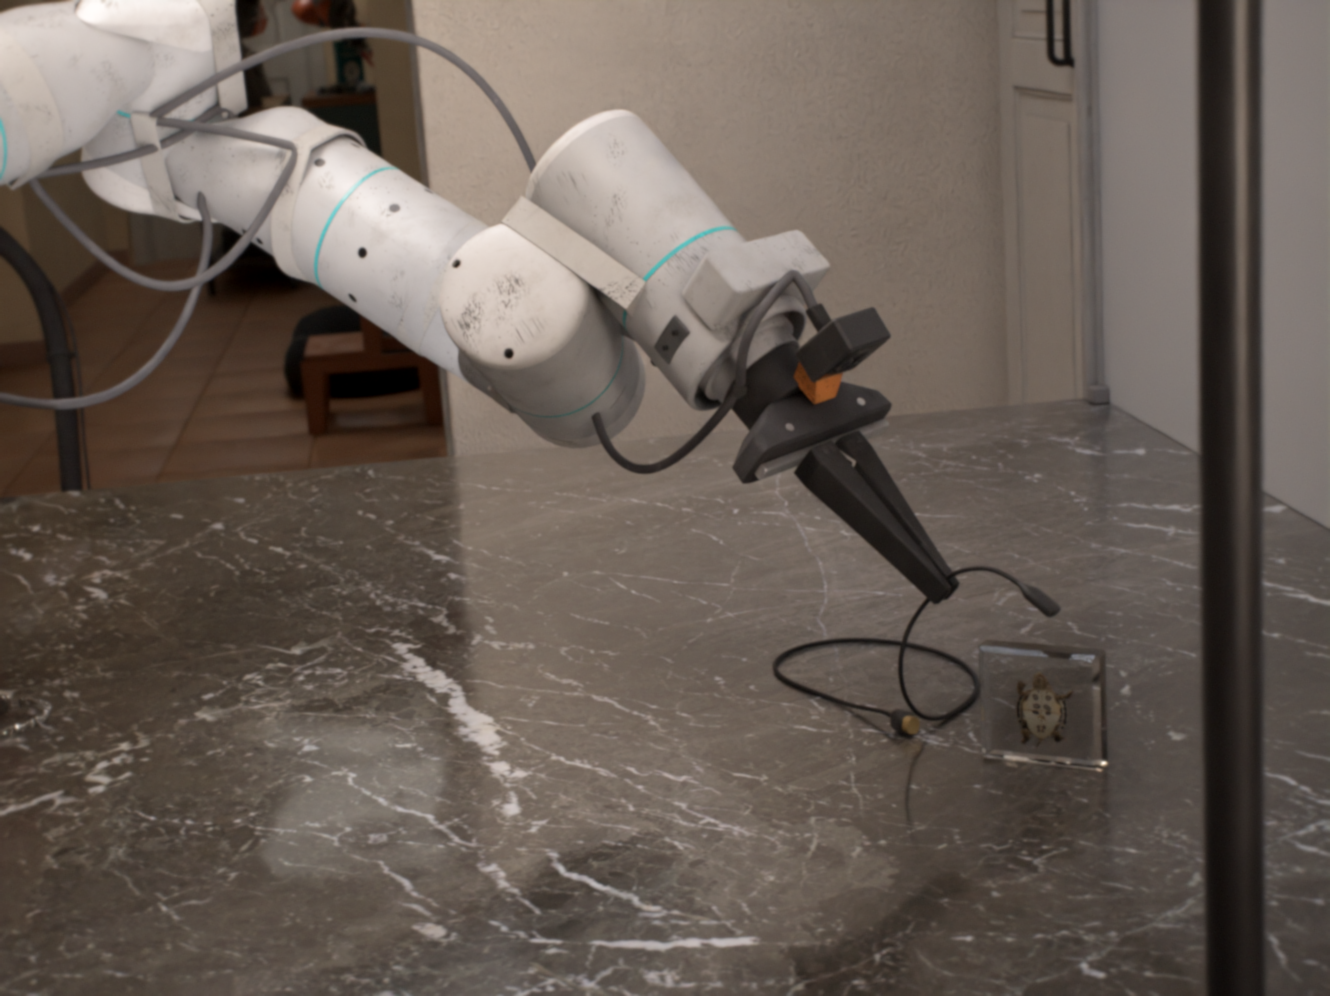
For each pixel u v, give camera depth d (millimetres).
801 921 1103
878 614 1614
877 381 3025
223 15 1543
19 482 5733
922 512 1903
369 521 2015
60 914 1180
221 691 1544
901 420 2291
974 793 1256
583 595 1720
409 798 1312
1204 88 592
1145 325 2164
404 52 7602
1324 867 1124
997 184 2981
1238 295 601
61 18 1491
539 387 1416
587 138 1392
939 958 1052
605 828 1243
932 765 1304
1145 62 2094
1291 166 1765
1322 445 1754
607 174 1382
